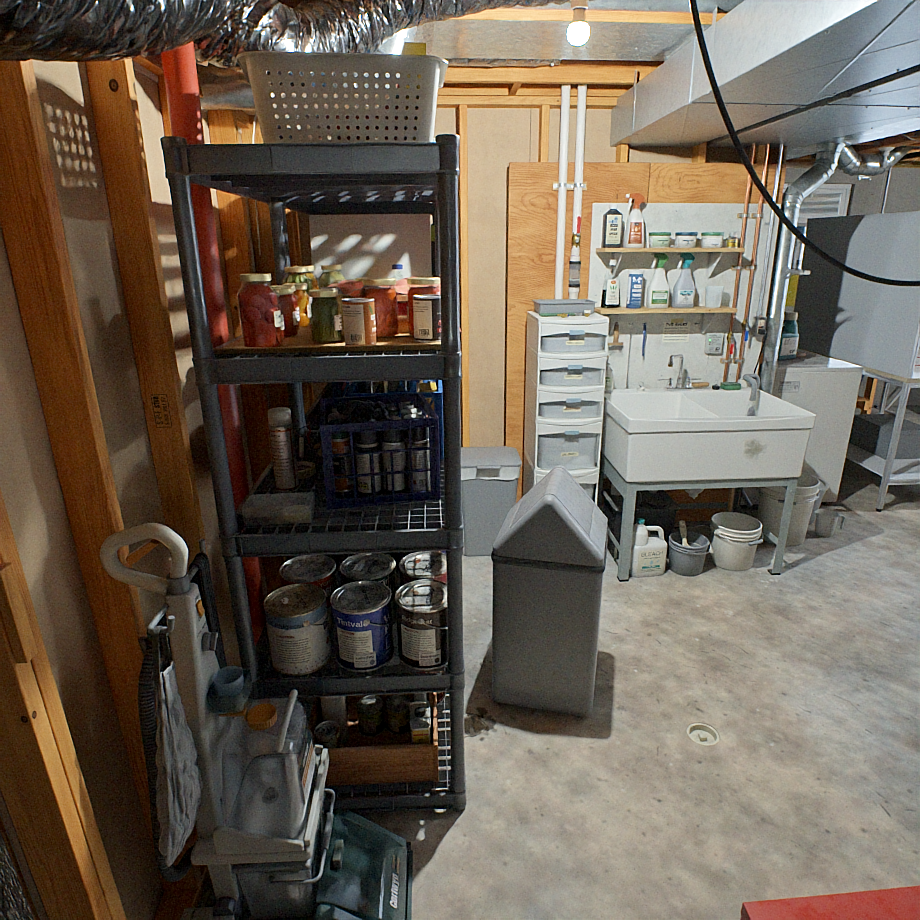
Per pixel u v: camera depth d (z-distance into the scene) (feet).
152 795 4.184
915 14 4.306
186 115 4.851
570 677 7.103
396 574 6.746
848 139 9.870
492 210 10.587
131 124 4.442
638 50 7.664
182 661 4.171
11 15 2.093
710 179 10.306
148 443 5.212
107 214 4.604
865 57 5.343
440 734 6.814
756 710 7.363
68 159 4.096
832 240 13.929
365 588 5.754
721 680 7.889
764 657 8.316
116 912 3.869
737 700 7.534
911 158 17.328
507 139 10.233
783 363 12.509
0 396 3.400
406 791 6.024
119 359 4.751
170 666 3.865
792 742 6.870
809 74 5.917
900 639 8.635
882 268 12.366
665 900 5.205
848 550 11.197
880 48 5.086
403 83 4.413
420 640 5.471
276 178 4.892
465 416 11.465
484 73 9.094
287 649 5.423
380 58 4.326
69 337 3.637
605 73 9.183
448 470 4.899
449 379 4.637
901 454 13.634
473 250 10.786
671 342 11.146
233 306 7.454
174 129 4.887
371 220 7.164
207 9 2.886
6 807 3.324
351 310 4.711
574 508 6.798
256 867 4.535
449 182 4.200
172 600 4.074
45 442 3.800
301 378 4.596
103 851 3.758
